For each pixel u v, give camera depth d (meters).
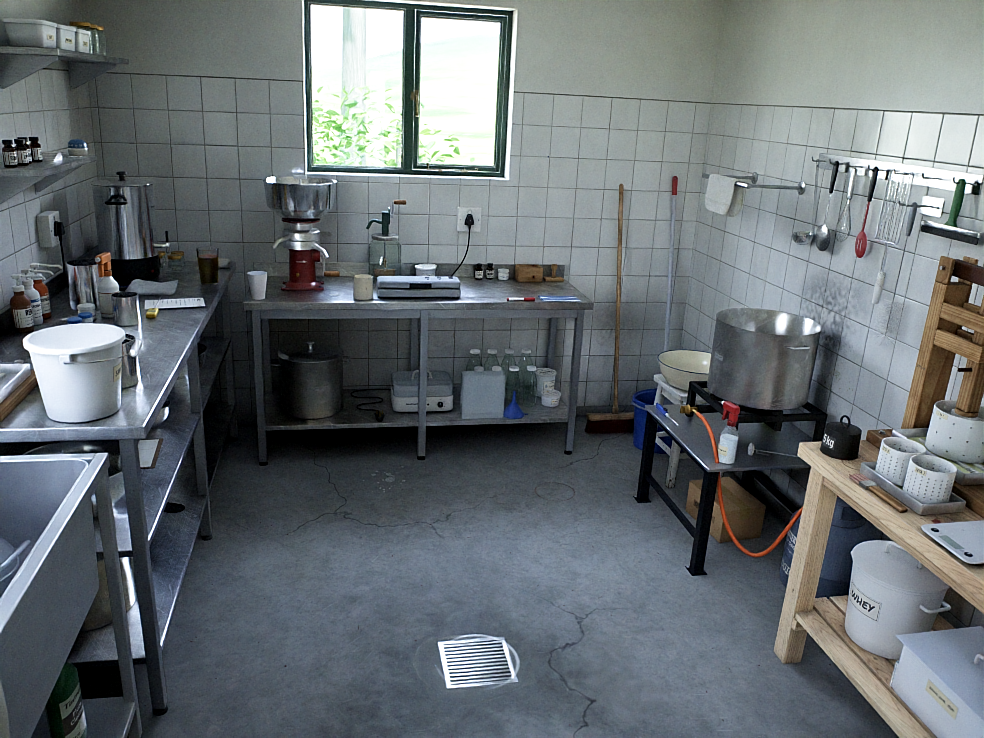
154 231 3.281
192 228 3.808
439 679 2.424
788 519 3.442
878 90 2.823
